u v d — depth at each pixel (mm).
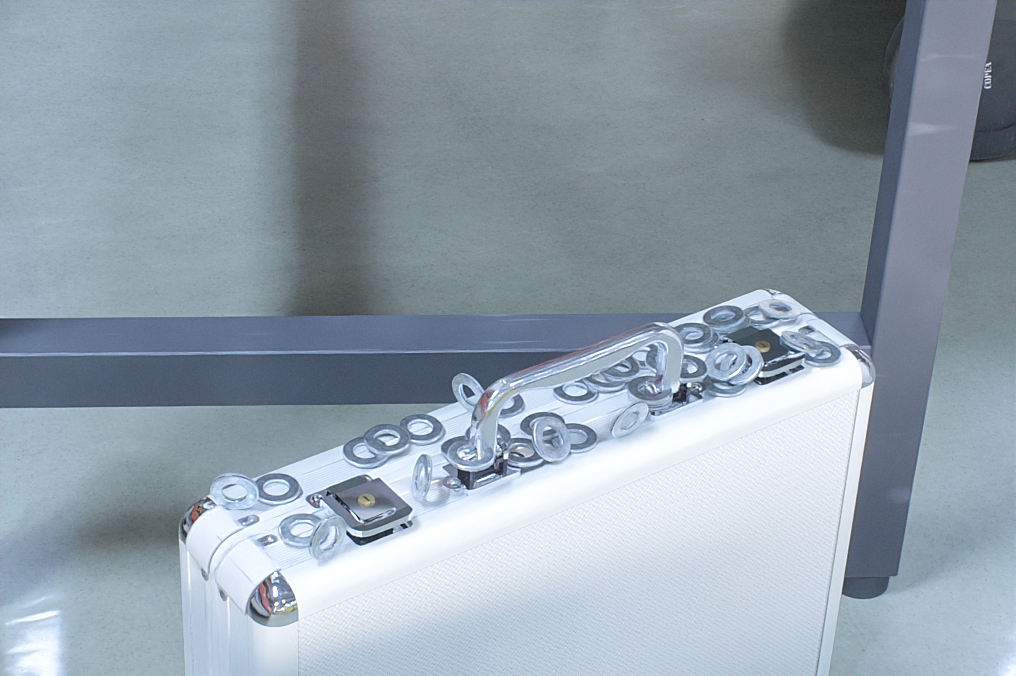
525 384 1206
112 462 1832
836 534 1395
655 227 2149
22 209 2130
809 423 1325
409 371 1591
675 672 1368
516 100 2334
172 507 1790
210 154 2224
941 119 1512
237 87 2332
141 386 1582
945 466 1872
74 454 1839
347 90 2337
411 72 2373
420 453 1240
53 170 2188
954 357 1997
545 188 2198
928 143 1521
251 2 2485
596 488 1241
